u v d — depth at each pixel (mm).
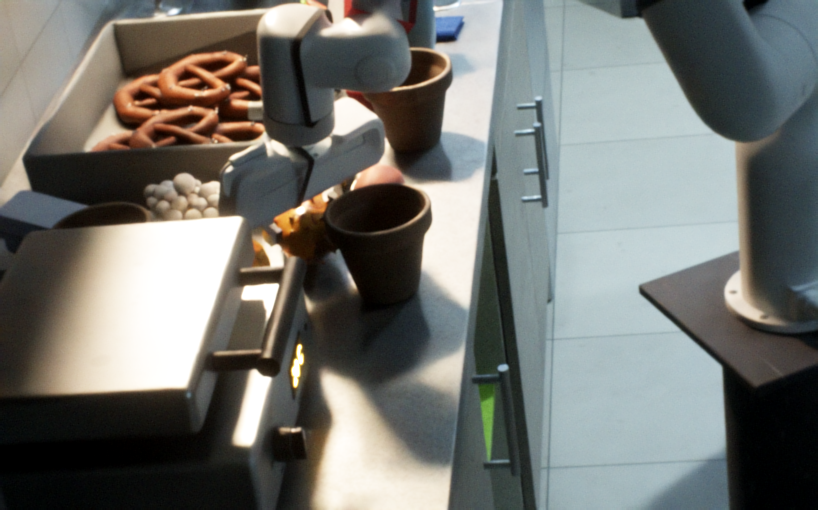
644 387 3301
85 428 1537
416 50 2231
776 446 1804
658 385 3301
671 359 3366
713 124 1602
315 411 1767
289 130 1863
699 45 1565
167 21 2450
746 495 1864
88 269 1708
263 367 1569
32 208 2056
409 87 2141
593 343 3446
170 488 1562
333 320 1906
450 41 2484
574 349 3437
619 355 3400
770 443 1806
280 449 1612
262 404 1612
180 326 1598
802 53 1591
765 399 1781
